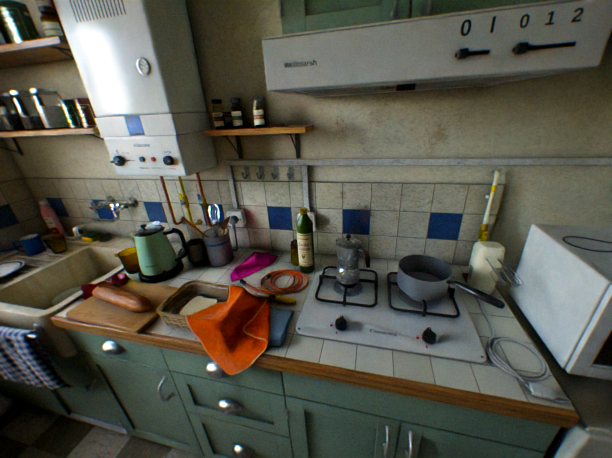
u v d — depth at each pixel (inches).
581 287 24.62
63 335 38.87
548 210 37.03
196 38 38.58
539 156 34.59
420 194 40.02
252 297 35.44
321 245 48.10
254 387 33.10
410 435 29.07
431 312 32.69
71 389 49.00
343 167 41.40
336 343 30.23
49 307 49.34
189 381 36.31
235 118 37.75
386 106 36.40
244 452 40.26
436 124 35.87
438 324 31.62
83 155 52.97
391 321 32.44
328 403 30.94
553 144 33.69
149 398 42.14
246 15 35.82
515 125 33.80
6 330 36.43
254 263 45.45
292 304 36.40
